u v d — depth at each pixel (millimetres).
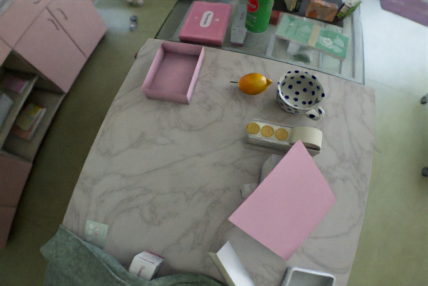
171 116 558
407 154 1410
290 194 396
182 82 586
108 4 1993
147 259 403
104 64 1736
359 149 515
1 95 1180
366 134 526
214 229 472
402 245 1212
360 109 548
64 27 1310
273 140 478
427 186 1325
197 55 609
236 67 597
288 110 522
